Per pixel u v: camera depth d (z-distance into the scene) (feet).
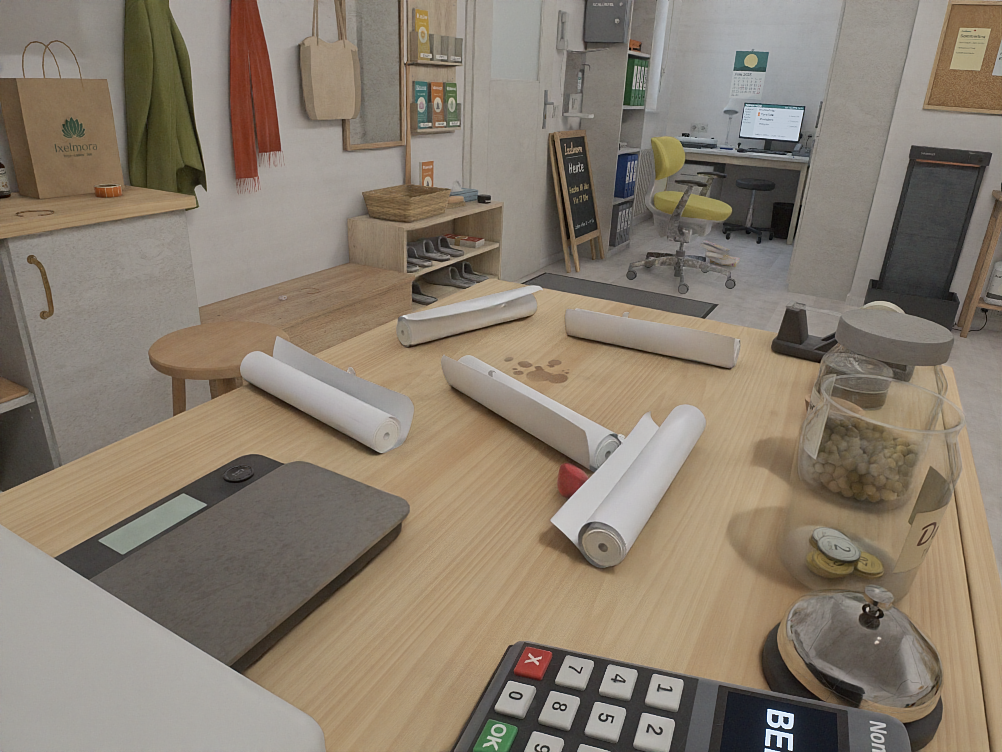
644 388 2.188
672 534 1.470
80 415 5.283
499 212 11.294
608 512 1.344
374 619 1.202
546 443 1.802
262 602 1.128
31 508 1.452
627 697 0.874
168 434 1.782
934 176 12.270
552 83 14.102
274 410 1.937
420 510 1.516
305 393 1.865
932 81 11.939
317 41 7.972
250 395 2.021
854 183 13.355
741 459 1.786
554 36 13.595
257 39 7.289
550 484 1.637
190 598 1.128
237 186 7.693
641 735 0.815
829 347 2.426
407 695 1.053
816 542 1.408
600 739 0.823
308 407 1.854
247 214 7.913
